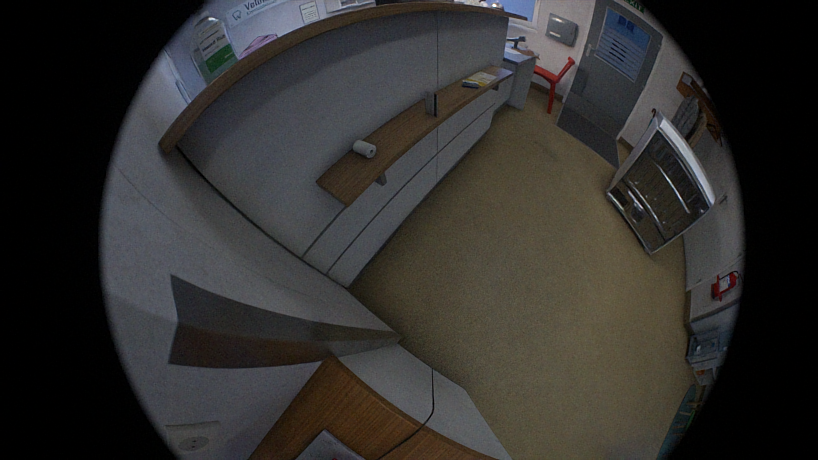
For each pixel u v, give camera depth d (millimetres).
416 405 315
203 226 142
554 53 1442
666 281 926
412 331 1005
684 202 525
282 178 408
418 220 1257
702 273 567
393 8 214
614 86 1174
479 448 231
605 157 1523
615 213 1237
